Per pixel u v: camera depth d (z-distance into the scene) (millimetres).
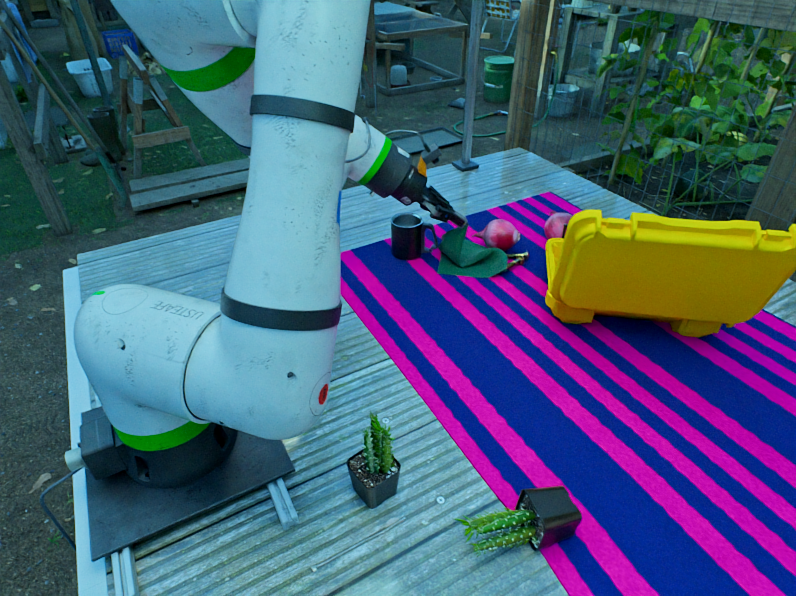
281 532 652
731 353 894
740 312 800
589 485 694
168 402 548
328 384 567
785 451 733
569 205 1342
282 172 488
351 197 1406
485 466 720
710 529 643
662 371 862
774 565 607
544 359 888
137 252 1194
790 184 1475
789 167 1465
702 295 785
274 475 688
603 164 2545
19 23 3064
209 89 620
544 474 709
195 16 505
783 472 706
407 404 817
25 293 2608
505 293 1041
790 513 658
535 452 737
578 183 1456
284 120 478
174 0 498
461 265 1114
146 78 3299
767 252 696
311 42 463
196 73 597
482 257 1112
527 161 1586
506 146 2399
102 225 3159
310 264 505
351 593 592
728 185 2357
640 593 585
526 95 2183
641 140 2192
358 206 1363
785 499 674
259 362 507
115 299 587
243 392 516
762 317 970
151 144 3532
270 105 477
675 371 861
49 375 2141
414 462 731
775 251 692
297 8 457
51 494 1702
